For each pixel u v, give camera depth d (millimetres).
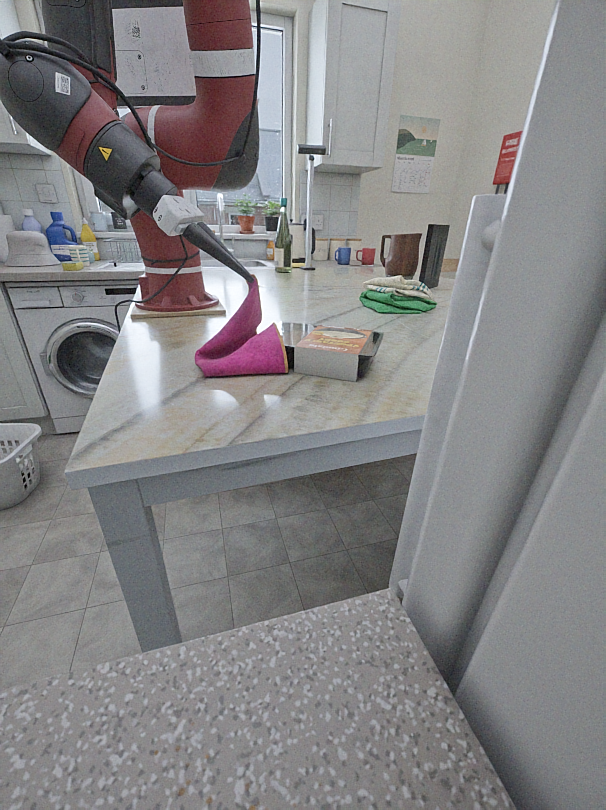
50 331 1770
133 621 439
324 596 1186
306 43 1952
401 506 1575
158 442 359
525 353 137
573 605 129
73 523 1447
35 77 377
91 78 501
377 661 197
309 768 157
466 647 210
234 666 193
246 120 620
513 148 2008
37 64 376
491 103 2161
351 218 2433
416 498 289
